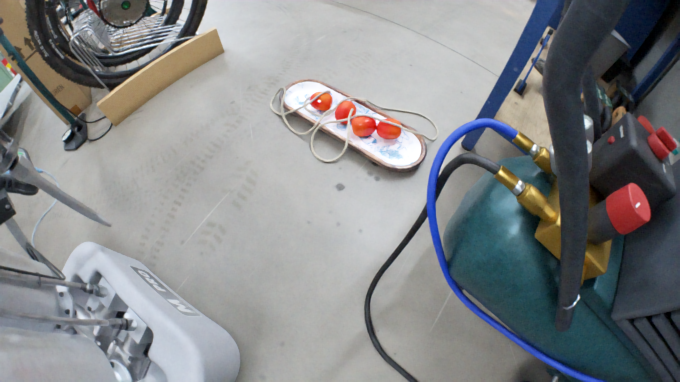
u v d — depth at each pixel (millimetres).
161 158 674
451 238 332
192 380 252
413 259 530
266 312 473
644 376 114
